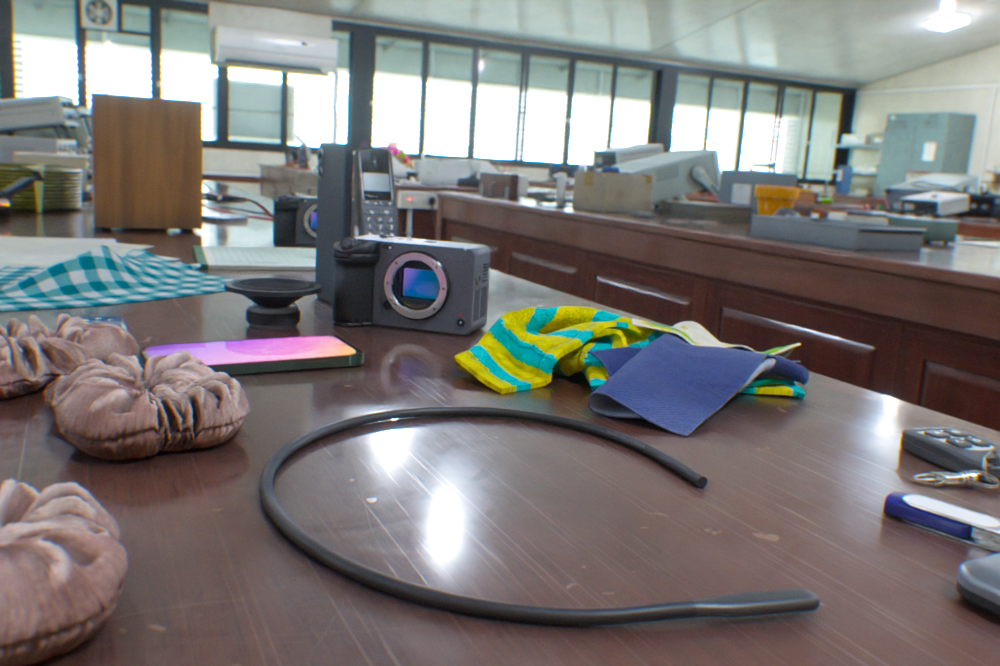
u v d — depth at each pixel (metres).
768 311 2.168
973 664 0.283
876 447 0.511
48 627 0.243
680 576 0.332
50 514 0.288
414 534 0.354
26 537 0.264
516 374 0.612
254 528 0.350
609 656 0.274
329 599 0.298
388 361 0.648
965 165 10.689
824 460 0.481
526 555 0.341
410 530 0.357
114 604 0.262
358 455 0.442
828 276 1.967
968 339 1.681
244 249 1.244
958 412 1.704
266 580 0.309
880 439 0.527
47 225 1.460
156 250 1.218
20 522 0.284
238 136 8.985
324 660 0.262
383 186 1.062
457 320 0.756
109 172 1.418
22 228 1.390
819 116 13.001
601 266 2.852
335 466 0.425
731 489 0.427
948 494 0.439
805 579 0.336
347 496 0.389
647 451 0.466
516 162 10.093
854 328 1.929
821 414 0.576
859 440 0.522
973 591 0.319
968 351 1.683
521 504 0.392
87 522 0.289
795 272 2.057
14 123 2.605
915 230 2.102
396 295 0.772
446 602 0.294
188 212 1.484
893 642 0.293
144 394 0.419
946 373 1.728
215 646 0.266
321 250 0.891
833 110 12.760
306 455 0.438
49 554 0.251
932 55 10.769
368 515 0.370
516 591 0.312
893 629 0.302
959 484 0.453
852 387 0.658
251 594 0.298
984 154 10.496
